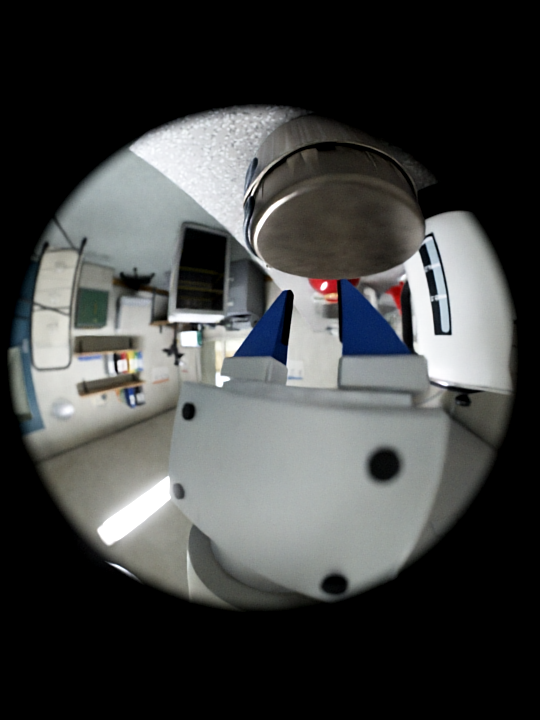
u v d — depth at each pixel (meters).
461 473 0.120
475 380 0.074
